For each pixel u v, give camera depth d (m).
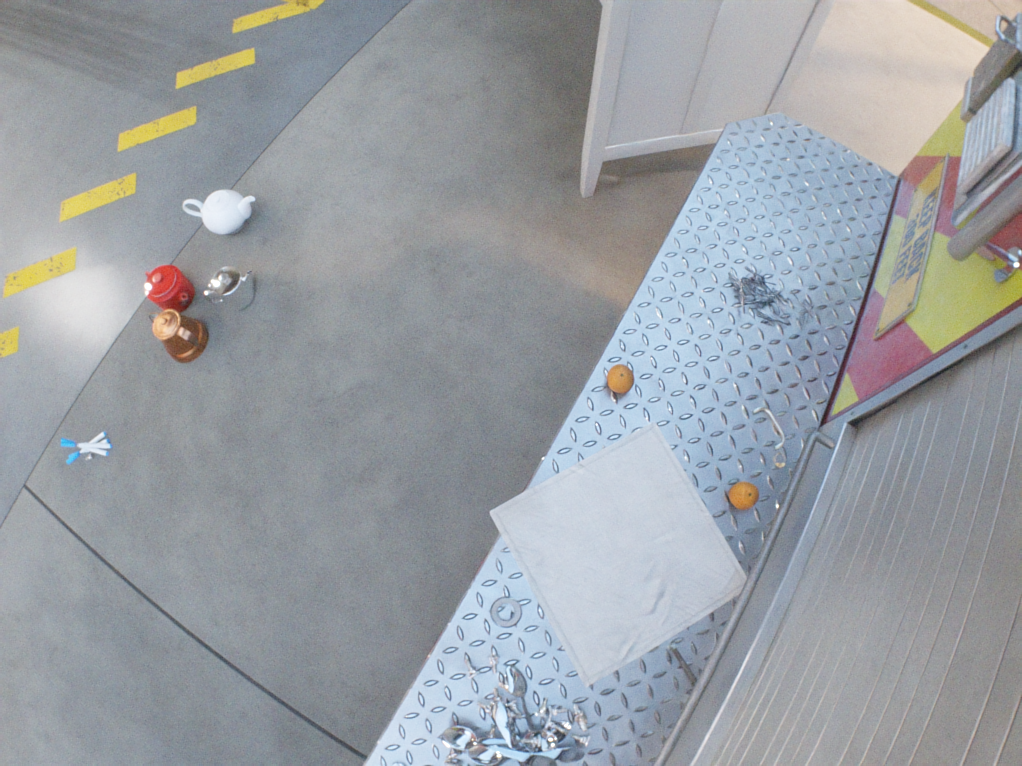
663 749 0.793
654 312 1.111
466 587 1.494
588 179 1.741
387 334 1.698
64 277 1.770
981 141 0.695
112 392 1.642
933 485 0.602
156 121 1.970
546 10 2.124
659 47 1.287
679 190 1.856
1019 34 0.705
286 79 2.017
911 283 0.894
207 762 1.337
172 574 1.486
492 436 1.612
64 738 1.330
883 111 2.007
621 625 0.943
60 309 1.733
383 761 0.875
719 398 1.062
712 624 0.944
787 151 1.239
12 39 2.205
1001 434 0.512
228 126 1.951
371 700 1.404
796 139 1.251
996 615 0.396
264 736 1.366
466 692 0.912
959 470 0.562
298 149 1.906
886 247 1.125
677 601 0.955
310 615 1.465
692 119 1.570
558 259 1.773
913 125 1.993
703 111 1.552
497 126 1.929
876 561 0.656
